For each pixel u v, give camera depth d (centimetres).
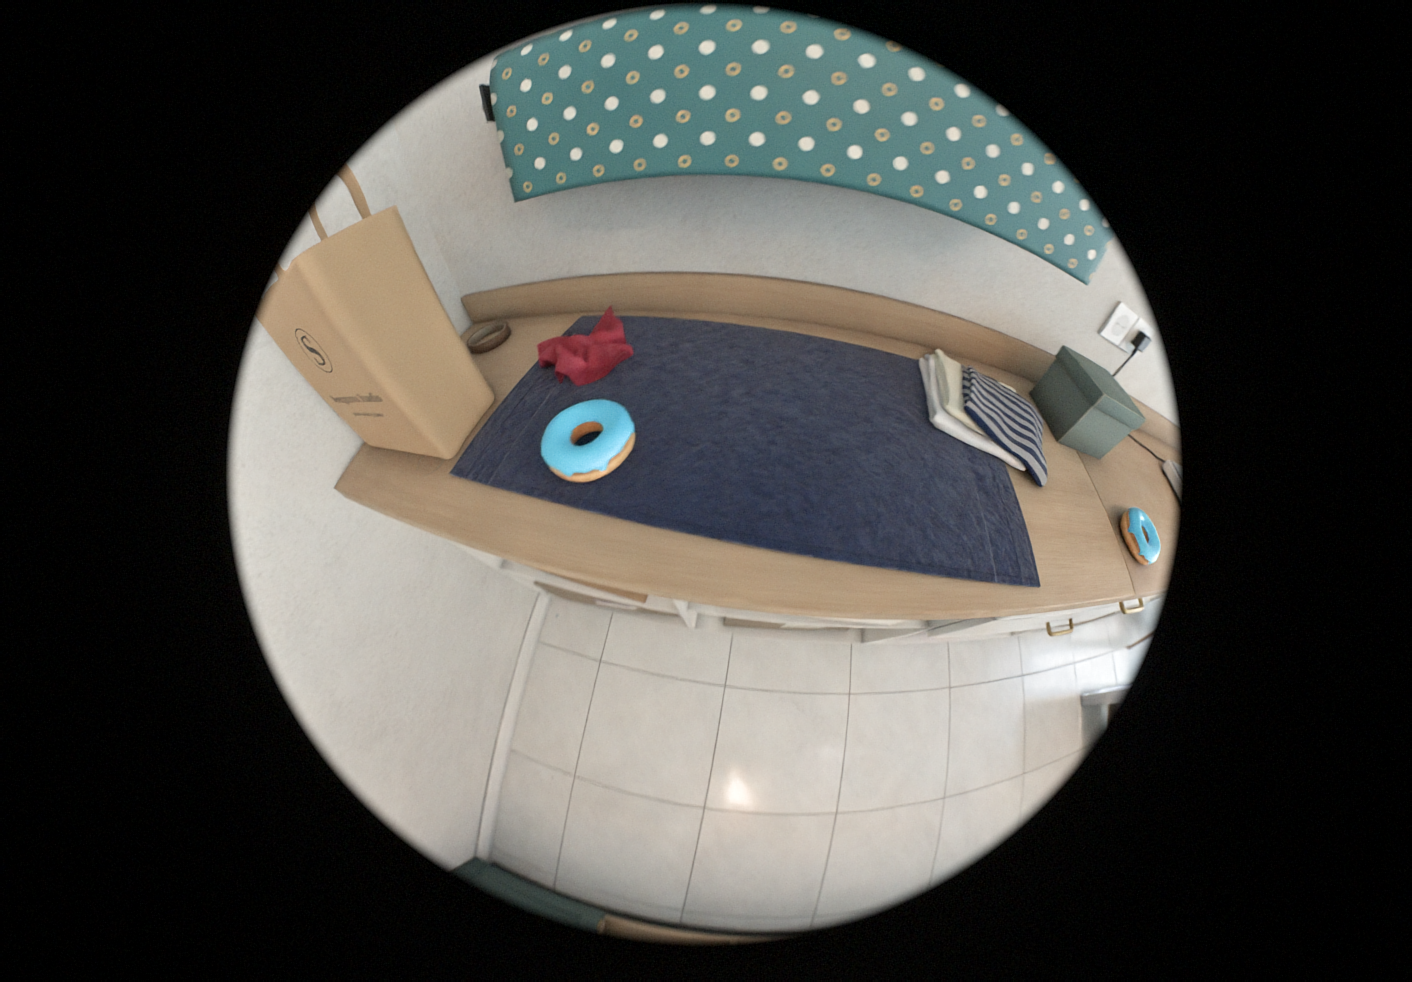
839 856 49.9
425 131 20.7
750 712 83.7
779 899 41.8
